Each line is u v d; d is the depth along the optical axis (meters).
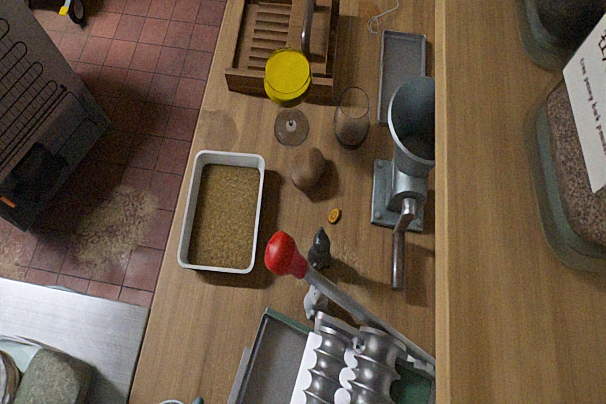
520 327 0.206
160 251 1.656
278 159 0.828
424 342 0.691
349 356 0.597
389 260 0.745
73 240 1.683
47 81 1.485
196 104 1.918
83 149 1.780
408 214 0.644
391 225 0.759
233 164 0.815
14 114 1.422
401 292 0.723
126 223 1.705
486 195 0.233
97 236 1.687
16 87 1.393
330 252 0.752
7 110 1.381
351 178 0.808
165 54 2.033
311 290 0.626
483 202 0.231
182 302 0.726
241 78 0.852
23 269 1.642
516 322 0.207
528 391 0.195
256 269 0.745
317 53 0.849
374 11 0.968
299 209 0.786
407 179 0.645
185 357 0.692
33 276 1.630
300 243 0.761
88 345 0.703
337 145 0.836
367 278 0.734
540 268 0.217
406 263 0.742
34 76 1.435
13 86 1.368
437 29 0.297
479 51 0.271
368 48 0.927
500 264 0.218
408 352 0.451
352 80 0.895
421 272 0.735
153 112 1.907
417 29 0.944
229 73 0.846
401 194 0.650
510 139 0.246
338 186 0.802
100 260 1.648
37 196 1.686
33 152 1.574
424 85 0.609
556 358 0.200
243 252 0.748
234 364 0.686
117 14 2.140
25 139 1.494
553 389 0.195
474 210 0.230
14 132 1.447
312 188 0.802
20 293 0.739
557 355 0.201
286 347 0.675
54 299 0.733
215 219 0.772
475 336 0.205
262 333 0.684
